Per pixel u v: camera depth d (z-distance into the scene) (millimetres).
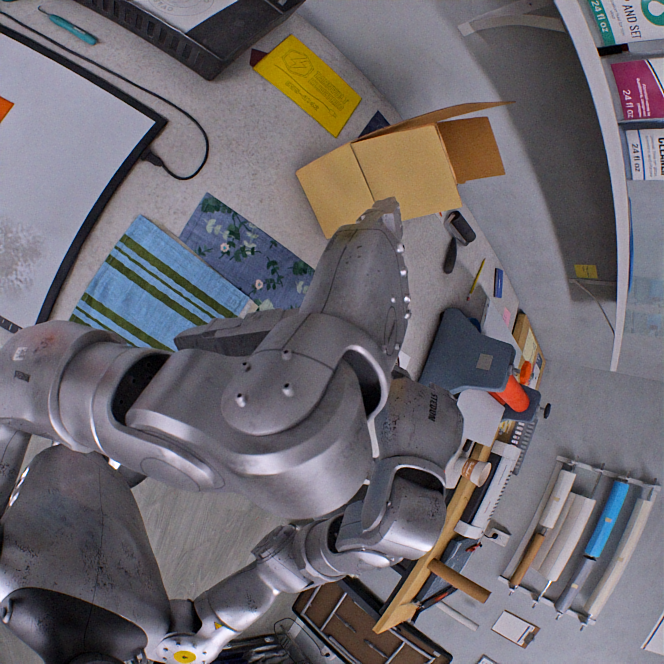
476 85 433
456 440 237
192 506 1281
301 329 111
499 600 1088
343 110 485
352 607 1556
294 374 93
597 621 656
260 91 388
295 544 251
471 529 1043
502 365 562
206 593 250
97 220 293
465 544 1144
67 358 109
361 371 135
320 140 470
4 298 223
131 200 316
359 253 139
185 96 323
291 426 83
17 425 110
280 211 448
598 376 1288
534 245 796
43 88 191
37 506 168
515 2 233
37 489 187
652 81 139
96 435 98
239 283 425
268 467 76
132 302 336
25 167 210
